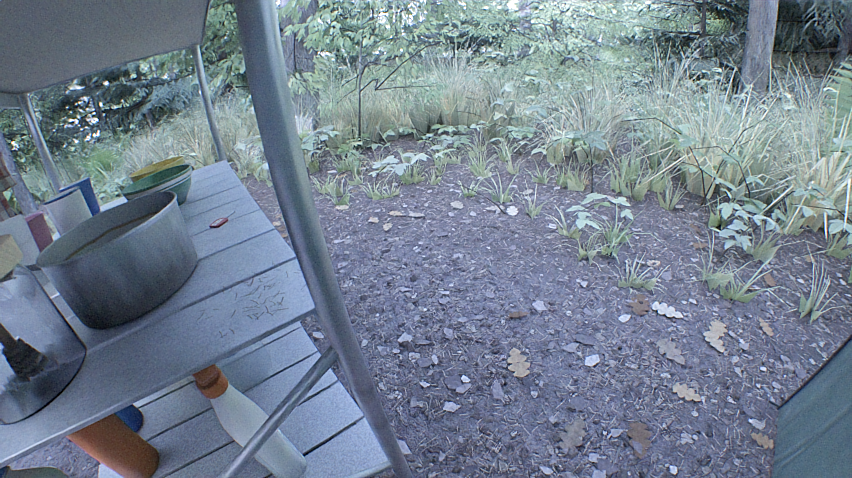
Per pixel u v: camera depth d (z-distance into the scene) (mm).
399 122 2970
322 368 232
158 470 331
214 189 556
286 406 220
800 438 305
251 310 236
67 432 119
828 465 223
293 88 1912
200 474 341
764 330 608
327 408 468
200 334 210
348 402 479
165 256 246
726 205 1025
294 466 350
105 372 166
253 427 300
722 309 705
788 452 314
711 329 657
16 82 327
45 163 473
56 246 213
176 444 377
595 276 911
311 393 494
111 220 283
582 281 900
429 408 592
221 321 224
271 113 151
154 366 178
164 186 442
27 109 409
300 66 2560
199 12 426
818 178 869
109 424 280
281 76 147
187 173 489
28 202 2612
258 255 315
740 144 1162
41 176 4037
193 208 472
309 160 2090
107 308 201
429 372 674
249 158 2530
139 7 303
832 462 219
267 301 246
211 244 346
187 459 358
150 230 229
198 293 258
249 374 525
